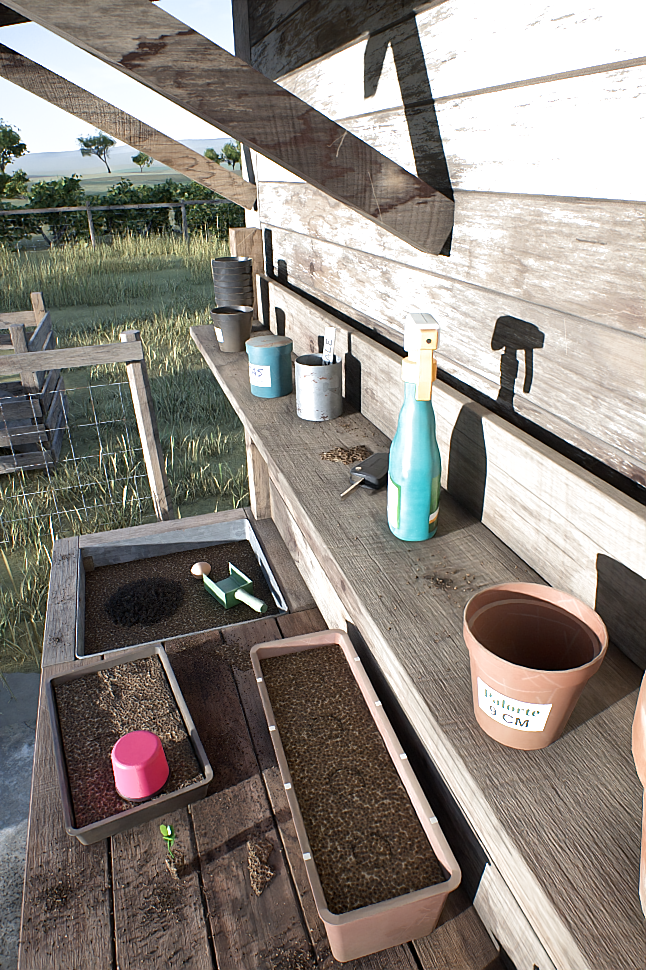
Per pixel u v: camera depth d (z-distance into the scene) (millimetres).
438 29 690
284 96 618
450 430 718
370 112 895
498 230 649
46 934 840
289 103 622
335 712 1046
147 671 1244
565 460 551
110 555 1770
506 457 616
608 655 493
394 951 818
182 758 1056
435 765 926
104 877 914
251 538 1837
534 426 646
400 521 639
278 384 1051
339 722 1028
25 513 3733
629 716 437
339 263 1116
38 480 4176
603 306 525
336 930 748
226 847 955
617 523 482
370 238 968
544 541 578
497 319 678
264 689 1063
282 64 1242
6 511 3827
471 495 695
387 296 943
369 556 627
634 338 500
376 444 876
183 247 15699
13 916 1656
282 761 932
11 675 2611
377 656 1107
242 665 1310
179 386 6044
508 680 383
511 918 759
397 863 812
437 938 832
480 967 798
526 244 609
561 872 340
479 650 389
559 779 394
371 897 773
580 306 552
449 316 776
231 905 876
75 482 4063
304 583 1569
